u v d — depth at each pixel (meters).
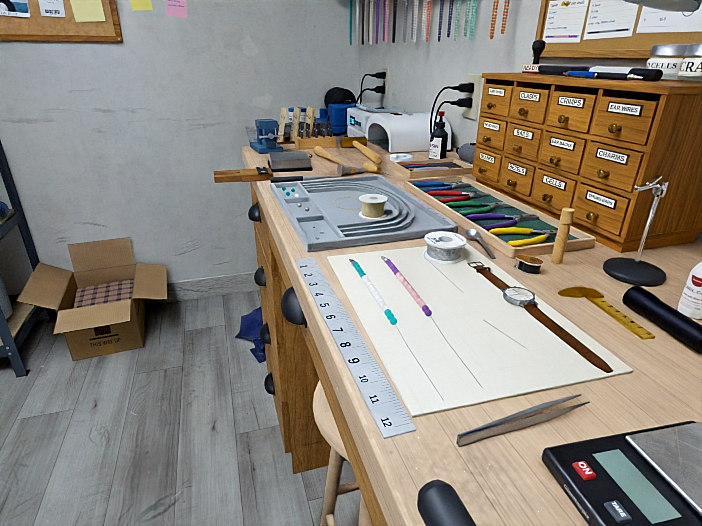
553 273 0.562
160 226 2.075
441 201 0.795
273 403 1.592
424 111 1.481
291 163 1.029
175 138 1.939
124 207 1.993
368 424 0.330
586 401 0.354
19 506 1.223
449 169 1.005
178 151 1.965
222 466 1.347
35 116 1.755
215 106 1.934
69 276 1.945
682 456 0.281
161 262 2.147
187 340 1.936
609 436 0.303
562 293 0.508
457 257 0.586
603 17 0.776
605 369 0.382
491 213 0.756
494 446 0.312
